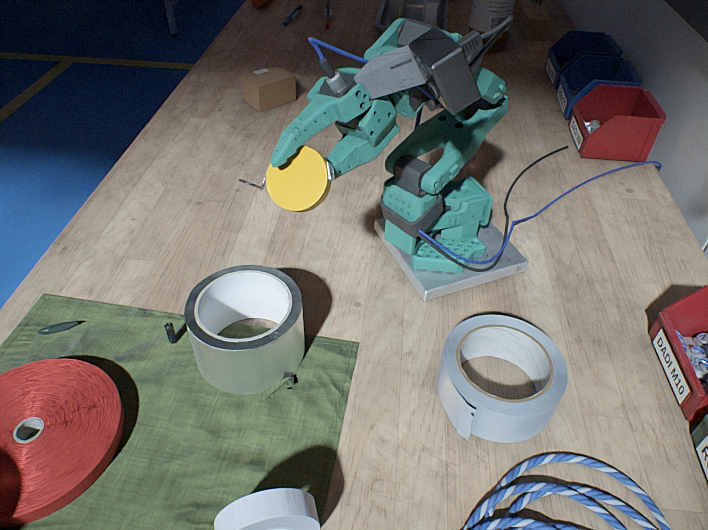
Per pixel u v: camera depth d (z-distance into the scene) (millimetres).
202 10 3964
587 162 822
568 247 673
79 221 692
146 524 417
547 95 991
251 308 565
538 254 662
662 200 753
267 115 912
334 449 466
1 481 421
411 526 421
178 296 598
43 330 547
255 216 707
